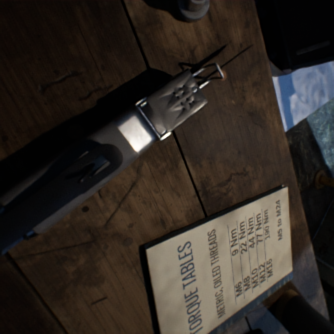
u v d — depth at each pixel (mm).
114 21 181
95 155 135
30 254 165
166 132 172
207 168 240
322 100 656
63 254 176
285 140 303
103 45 179
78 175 132
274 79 545
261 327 309
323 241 1782
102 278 193
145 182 206
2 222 120
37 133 161
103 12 177
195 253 230
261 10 438
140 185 204
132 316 210
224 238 249
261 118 276
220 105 242
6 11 147
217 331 255
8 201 125
